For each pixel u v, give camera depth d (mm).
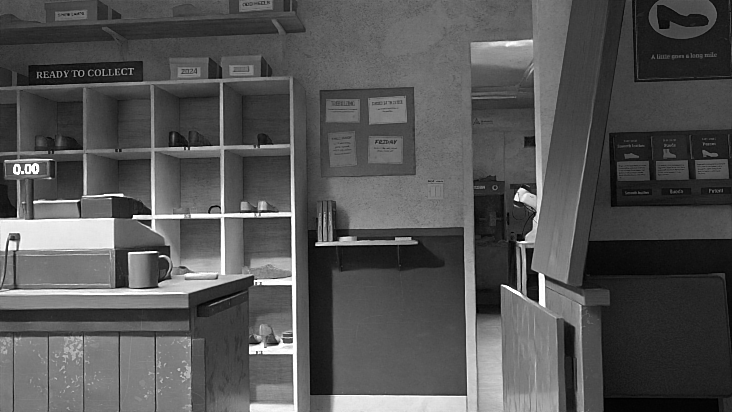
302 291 3466
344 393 3631
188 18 3461
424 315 3605
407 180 3635
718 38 2029
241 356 2101
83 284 1783
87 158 3421
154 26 3558
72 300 1649
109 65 3418
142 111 3755
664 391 1902
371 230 3633
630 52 2056
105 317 1670
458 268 3596
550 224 1846
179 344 1664
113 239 1796
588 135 1553
